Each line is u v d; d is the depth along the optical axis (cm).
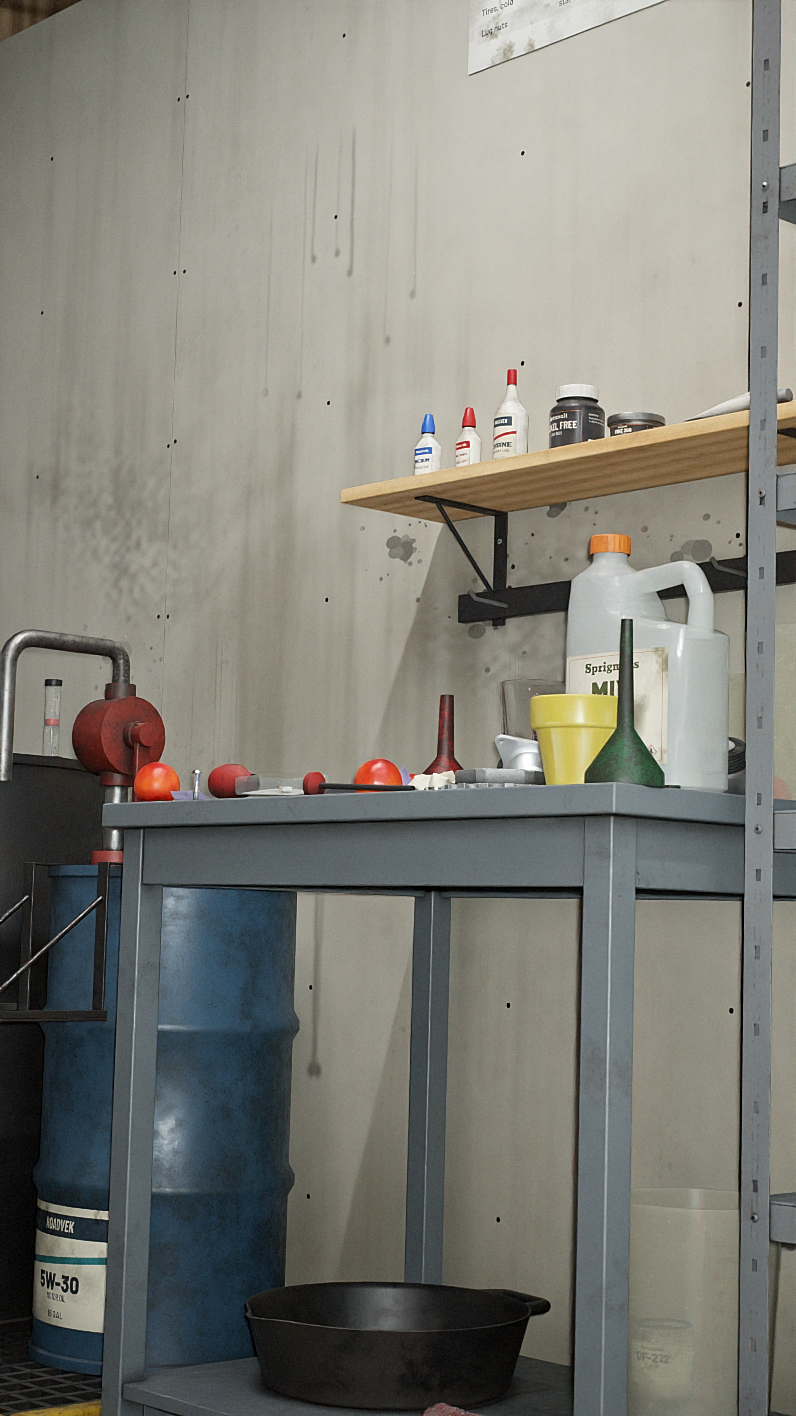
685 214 287.2
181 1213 292.6
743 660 273.4
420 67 328.8
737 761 233.8
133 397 376.3
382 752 321.2
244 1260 296.7
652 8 294.9
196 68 371.4
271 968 303.5
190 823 258.2
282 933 306.2
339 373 336.3
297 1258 324.9
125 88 386.8
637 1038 280.5
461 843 227.7
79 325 390.7
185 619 359.6
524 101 311.6
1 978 322.4
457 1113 303.1
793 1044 262.5
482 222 315.7
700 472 276.0
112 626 374.8
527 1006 295.2
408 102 330.1
